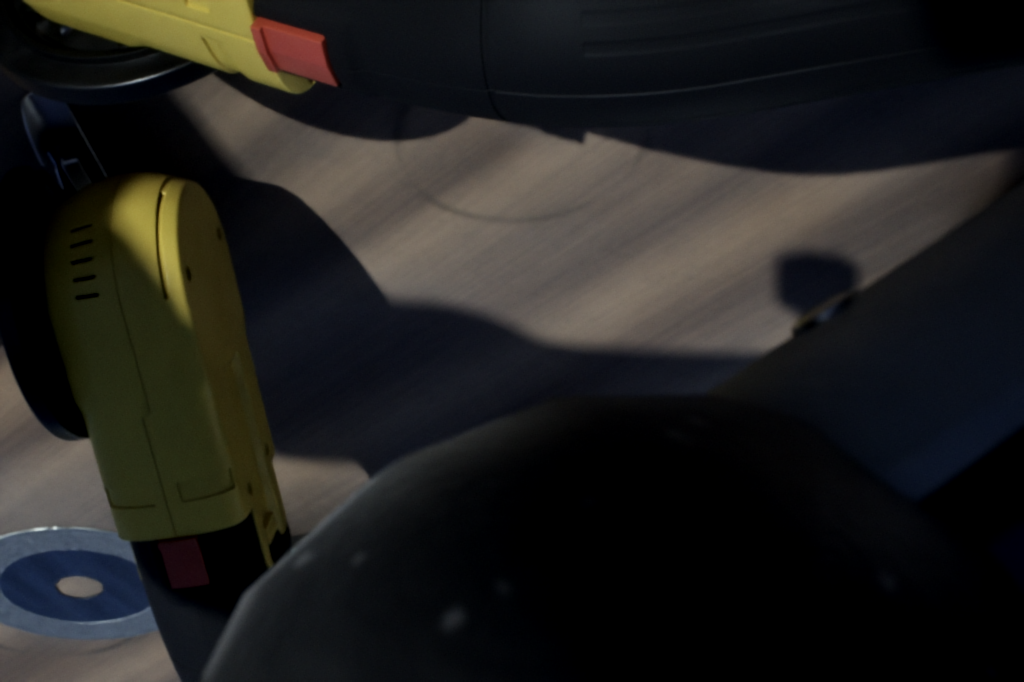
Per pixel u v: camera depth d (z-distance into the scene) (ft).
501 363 1.736
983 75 1.382
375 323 1.665
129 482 1.333
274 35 0.857
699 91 0.789
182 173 1.456
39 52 1.015
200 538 1.350
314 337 1.681
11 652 2.314
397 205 1.506
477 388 1.775
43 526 2.001
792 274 1.619
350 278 1.598
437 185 1.484
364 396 1.780
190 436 1.311
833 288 1.642
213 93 1.370
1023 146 1.463
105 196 1.287
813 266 1.609
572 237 1.557
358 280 1.602
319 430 1.836
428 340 1.694
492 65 0.803
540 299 1.640
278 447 1.864
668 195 1.508
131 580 2.131
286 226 1.526
